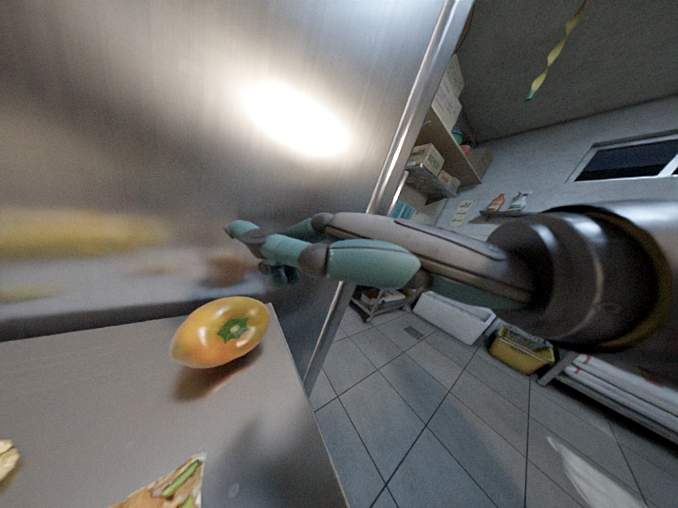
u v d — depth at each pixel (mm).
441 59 247
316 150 207
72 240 133
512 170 1546
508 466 596
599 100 1108
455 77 918
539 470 602
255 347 165
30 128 104
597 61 909
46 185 116
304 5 146
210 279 206
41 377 108
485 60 1010
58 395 101
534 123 1391
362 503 452
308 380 491
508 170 1569
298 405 122
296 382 139
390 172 294
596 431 799
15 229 117
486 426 720
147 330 160
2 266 121
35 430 86
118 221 142
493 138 1665
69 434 87
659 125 1019
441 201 1930
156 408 104
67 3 95
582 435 765
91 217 133
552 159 1355
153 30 112
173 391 115
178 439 93
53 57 99
